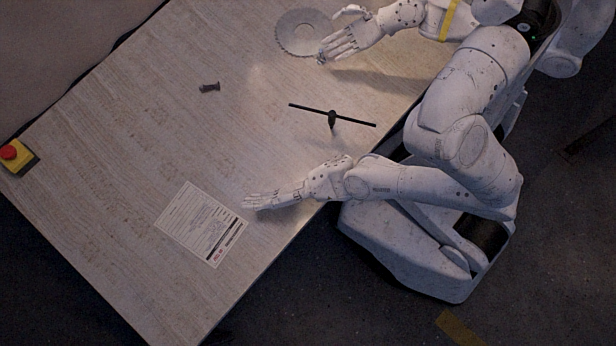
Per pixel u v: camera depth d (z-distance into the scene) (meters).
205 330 1.169
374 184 1.045
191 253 1.223
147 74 1.370
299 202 1.259
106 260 1.219
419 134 0.732
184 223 1.244
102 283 1.203
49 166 1.293
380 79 1.359
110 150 1.304
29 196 1.269
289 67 1.372
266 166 1.288
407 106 1.335
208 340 1.501
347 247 2.026
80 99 1.349
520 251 2.015
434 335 1.923
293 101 1.342
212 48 1.392
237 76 1.365
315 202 1.258
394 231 1.663
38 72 1.230
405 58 1.377
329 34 1.394
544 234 2.035
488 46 0.702
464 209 0.952
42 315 1.956
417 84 1.354
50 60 1.245
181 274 1.208
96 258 1.221
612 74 2.248
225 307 1.184
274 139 1.310
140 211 1.255
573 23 0.938
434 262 1.632
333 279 1.989
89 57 1.342
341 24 1.411
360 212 1.683
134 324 1.174
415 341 1.917
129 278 1.206
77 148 1.307
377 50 1.386
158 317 1.179
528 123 2.180
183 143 1.309
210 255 1.220
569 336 1.917
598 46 2.291
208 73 1.369
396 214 1.680
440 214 1.671
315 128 1.318
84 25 1.244
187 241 1.231
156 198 1.265
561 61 1.040
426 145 0.725
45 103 1.325
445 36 1.131
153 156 1.299
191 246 1.227
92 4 1.239
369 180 1.046
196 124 1.324
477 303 1.956
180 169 1.287
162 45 1.396
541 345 1.908
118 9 1.318
